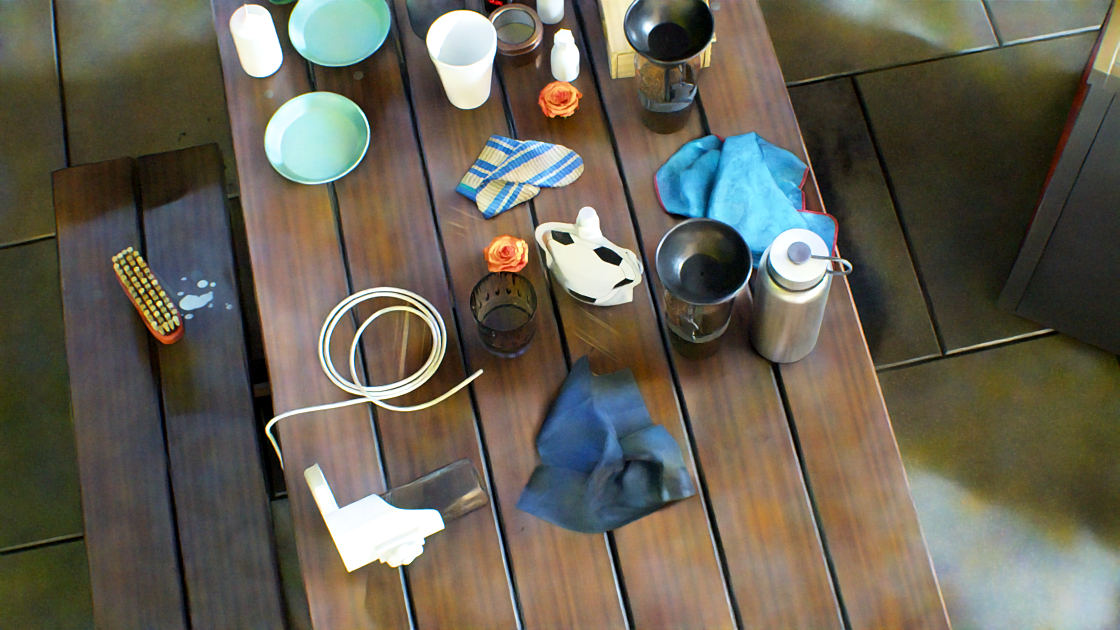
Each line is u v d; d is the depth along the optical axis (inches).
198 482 105.95
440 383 95.02
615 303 96.35
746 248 87.80
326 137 101.01
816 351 95.33
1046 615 119.54
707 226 88.72
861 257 130.74
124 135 136.23
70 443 126.03
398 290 97.03
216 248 112.23
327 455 93.50
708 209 97.86
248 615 102.59
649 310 96.48
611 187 99.53
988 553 121.43
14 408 127.20
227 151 135.41
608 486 92.42
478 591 90.39
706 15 93.68
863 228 131.69
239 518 105.00
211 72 138.33
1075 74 136.81
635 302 96.69
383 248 98.30
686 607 89.83
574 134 100.94
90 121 136.82
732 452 93.11
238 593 103.13
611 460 91.32
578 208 99.05
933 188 132.94
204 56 138.95
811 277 86.88
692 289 88.54
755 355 95.32
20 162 135.51
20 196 134.30
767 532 91.35
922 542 90.92
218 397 108.14
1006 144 134.37
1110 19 99.37
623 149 100.51
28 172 135.13
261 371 125.86
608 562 90.87
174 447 106.88
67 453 125.73
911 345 127.86
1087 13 139.08
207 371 108.85
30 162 135.48
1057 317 126.02
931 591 89.86
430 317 96.35
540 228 93.47
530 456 93.26
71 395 108.38
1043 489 123.21
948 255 130.69
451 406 94.48
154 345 110.76
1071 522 122.18
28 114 137.24
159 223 113.05
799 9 139.58
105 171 114.65
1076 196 111.75
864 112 135.91
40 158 135.60
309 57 102.60
